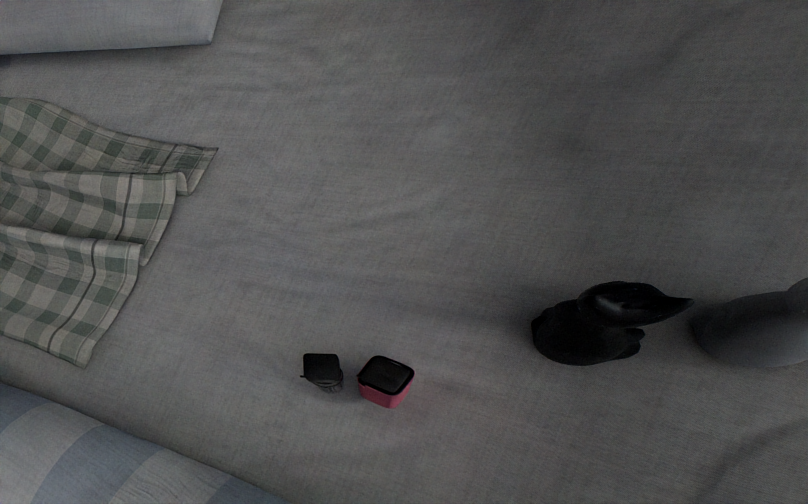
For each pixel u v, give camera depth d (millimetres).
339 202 548
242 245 578
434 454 455
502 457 437
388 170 538
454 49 547
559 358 426
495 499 432
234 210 594
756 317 368
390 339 491
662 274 432
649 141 462
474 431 449
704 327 406
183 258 603
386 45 578
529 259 467
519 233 476
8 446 473
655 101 469
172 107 673
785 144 431
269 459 505
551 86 503
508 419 442
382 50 578
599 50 497
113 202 638
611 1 505
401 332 489
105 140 695
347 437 484
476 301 473
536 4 529
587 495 413
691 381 409
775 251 415
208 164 620
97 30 673
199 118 651
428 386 470
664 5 489
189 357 566
